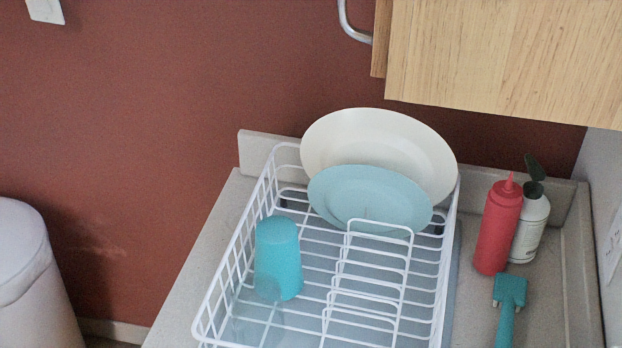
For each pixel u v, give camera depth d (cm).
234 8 127.0
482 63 67.2
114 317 205.5
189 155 154.5
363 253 116.6
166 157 156.6
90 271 193.0
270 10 125.5
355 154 106.8
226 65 135.8
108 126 154.5
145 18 133.3
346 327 105.2
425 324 105.7
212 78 138.8
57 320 175.4
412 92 71.2
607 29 62.3
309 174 116.5
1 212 166.4
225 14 128.3
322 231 120.4
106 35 138.2
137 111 149.5
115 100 148.9
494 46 65.7
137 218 173.2
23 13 139.6
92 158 162.6
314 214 120.2
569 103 67.8
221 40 132.3
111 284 194.8
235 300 106.0
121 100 148.5
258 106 140.6
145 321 203.1
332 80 132.2
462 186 120.9
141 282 190.8
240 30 129.8
